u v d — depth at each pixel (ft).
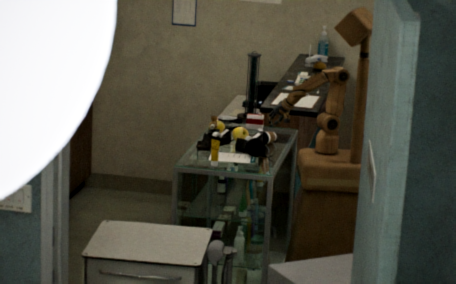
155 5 25.194
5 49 1.552
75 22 1.653
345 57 24.727
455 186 11.096
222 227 18.465
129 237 14.747
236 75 25.261
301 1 24.596
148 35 25.392
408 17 7.712
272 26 24.846
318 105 19.872
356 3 24.393
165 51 25.414
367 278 8.980
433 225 11.233
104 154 26.278
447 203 11.153
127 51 25.571
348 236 17.655
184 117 25.714
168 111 25.747
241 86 25.303
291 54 24.924
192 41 25.248
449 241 11.244
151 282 14.086
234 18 24.952
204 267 14.990
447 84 10.864
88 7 1.681
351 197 17.521
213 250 14.414
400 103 7.664
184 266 13.914
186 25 25.145
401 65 7.598
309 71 22.862
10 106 1.600
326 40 24.710
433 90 10.903
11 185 1.765
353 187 17.263
